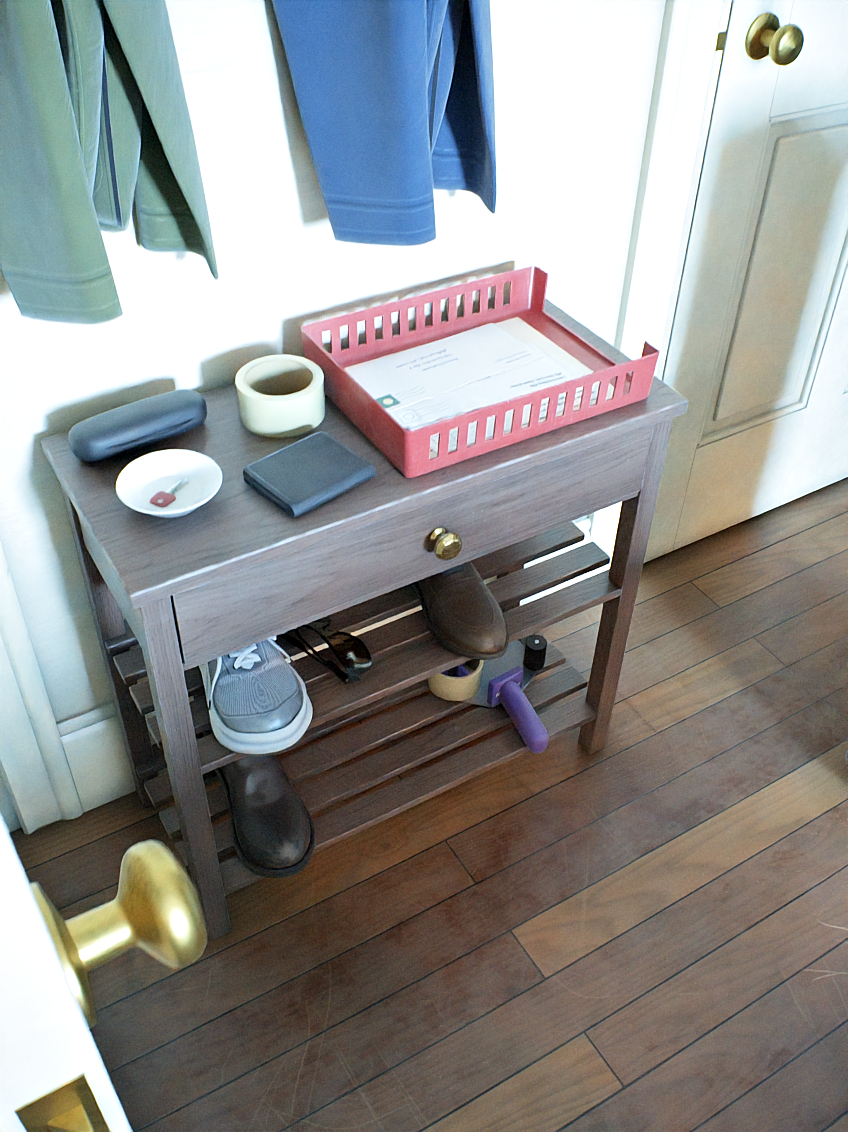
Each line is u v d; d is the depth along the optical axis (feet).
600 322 5.294
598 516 6.109
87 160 3.147
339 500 3.740
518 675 5.438
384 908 4.970
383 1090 4.342
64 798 5.180
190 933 1.405
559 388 3.948
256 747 4.034
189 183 3.389
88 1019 1.352
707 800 5.463
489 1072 4.407
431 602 4.642
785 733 5.803
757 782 5.553
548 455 4.019
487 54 3.645
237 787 4.780
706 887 5.083
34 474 4.142
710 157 5.026
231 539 3.572
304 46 3.544
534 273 4.668
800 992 4.689
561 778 5.551
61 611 4.598
